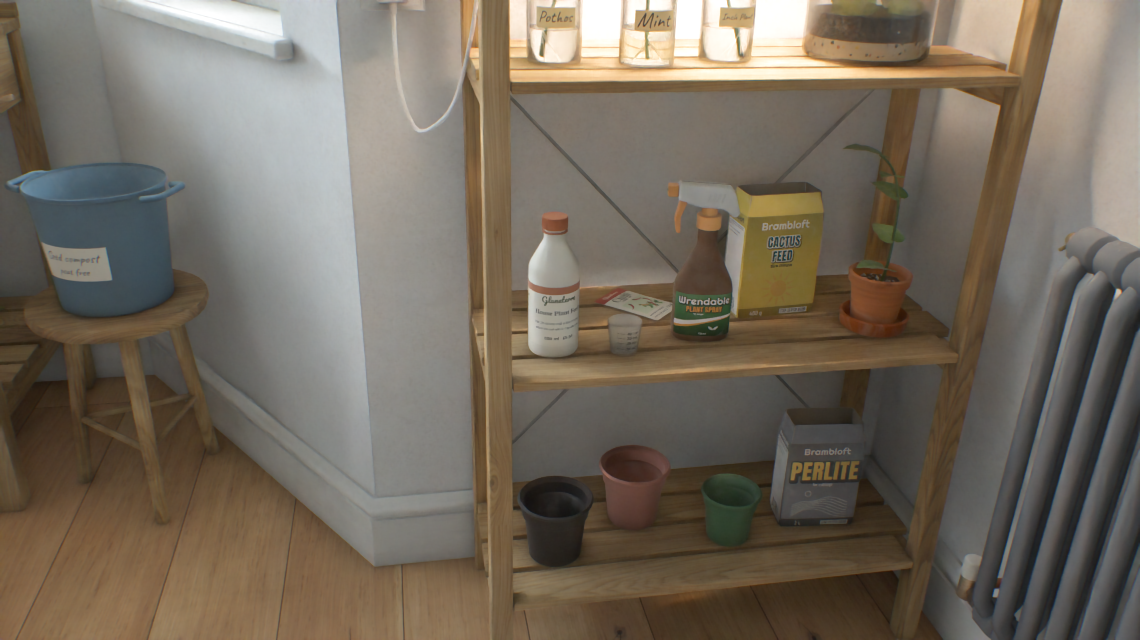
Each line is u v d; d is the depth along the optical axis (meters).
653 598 1.629
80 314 1.640
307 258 1.574
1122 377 1.109
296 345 1.703
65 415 2.119
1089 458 1.090
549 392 1.618
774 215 1.361
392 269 1.472
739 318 1.425
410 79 1.356
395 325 1.513
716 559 1.477
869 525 1.566
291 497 1.863
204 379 2.050
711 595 1.640
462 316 1.528
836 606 1.624
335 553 1.714
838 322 1.418
